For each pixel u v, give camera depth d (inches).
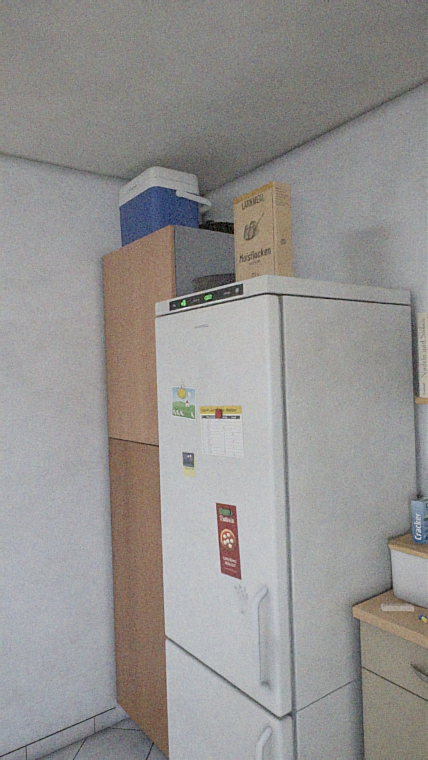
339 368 62.27
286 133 83.11
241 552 60.11
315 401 59.79
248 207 62.14
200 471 66.30
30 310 89.56
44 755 89.14
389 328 68.04
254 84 68.77
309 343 59.41
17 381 88.07
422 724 55.50
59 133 80.62
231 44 60.30
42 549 89.94
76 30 57.02
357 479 63.76
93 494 95.49
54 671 90.72
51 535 90.89
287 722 56.37
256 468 57.64
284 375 57.41
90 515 95.08
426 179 69.95
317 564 59.45
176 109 74.54
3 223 87.26
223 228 92.97
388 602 62.11
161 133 81.72
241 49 61.29
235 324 59.93
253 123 79.45
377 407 66.28
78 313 94.52
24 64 62.82
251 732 59.50
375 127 76.12
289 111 76.16
